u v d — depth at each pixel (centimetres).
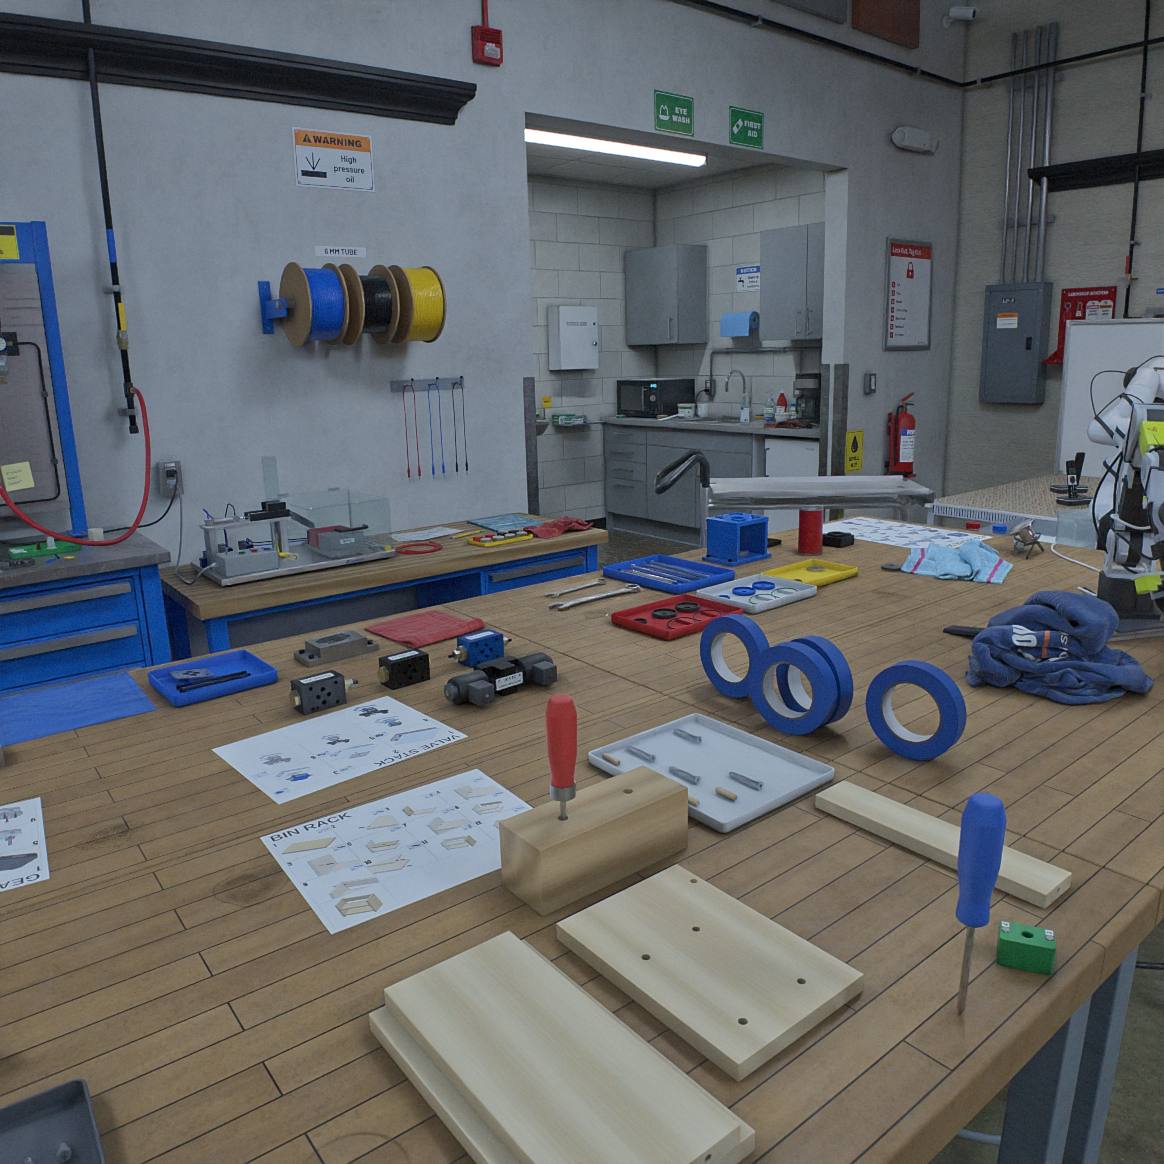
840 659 119.5
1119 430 337.8
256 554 277.2
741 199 641.6
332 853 95.4
